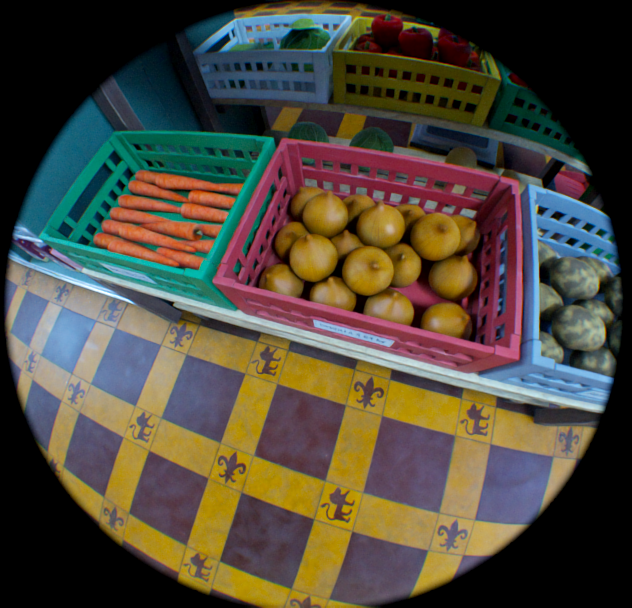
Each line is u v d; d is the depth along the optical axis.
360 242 0.420
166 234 0.530
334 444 0.688
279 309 0.375
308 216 0.411
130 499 0.667
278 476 0.670
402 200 0.469
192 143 0.474
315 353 0.776
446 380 0.664
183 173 0.566
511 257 0.330
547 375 0.307
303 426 0.710
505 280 0.378
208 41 0.624
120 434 0.735
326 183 0.921
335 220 0.404
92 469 0.701
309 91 0.629
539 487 0.592
